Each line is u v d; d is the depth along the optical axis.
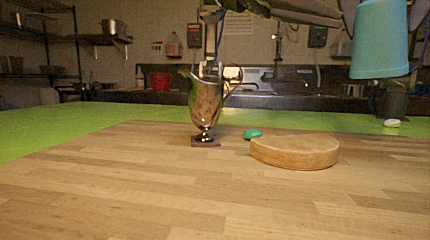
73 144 0.350
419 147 0.367
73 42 2.375
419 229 0.162
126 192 0.207
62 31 2.415
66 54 2.461
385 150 0.348
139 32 2.269
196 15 2.139
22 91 2.217
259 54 2.109
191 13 2.144
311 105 1.430
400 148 0.360
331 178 0.244
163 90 1.769
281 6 0.295
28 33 2.064
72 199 0.193
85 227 0.158
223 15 0.698
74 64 2.468
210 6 2.101
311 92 1.957
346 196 0.207
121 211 0.177
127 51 2.331
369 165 0.284
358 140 0.404
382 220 0.172
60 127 0.473
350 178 0.245
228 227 0.161
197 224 0.163
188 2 2.129
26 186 0.215
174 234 0.152
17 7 2.130
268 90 2.098
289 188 0.220
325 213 0.180
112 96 1.663
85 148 0.331
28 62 2.267
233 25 2.095
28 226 0.158
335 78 1.978
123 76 2.392
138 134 0.419
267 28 2.053
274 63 2.102
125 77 2.392
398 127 0.537
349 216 0.176
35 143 0.358
